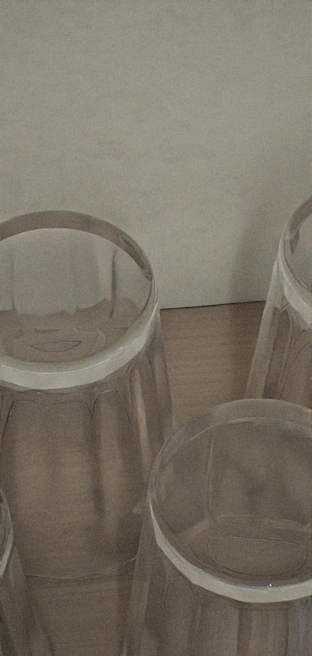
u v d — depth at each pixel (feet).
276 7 1.606
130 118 1.696
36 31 1.598
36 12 1.581
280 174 1.779
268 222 1.834
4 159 1.721
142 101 1.680
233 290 1.914
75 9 1.583
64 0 1.573
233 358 1.888
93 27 1.601
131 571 1.745
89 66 1.638
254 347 1.896
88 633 1.708
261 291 1.921
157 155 1.739
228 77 1.668
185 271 1.881
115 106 1.681
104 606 1.724
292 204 1.816
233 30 1.622
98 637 1.705
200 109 1.696
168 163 1.750
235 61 1.653
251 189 1.792
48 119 1.685
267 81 1.677
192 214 1.812
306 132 1.736
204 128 1.717
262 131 1.729
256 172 1.773
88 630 1.710
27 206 1.776
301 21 1.622
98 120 1.693
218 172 1.767
